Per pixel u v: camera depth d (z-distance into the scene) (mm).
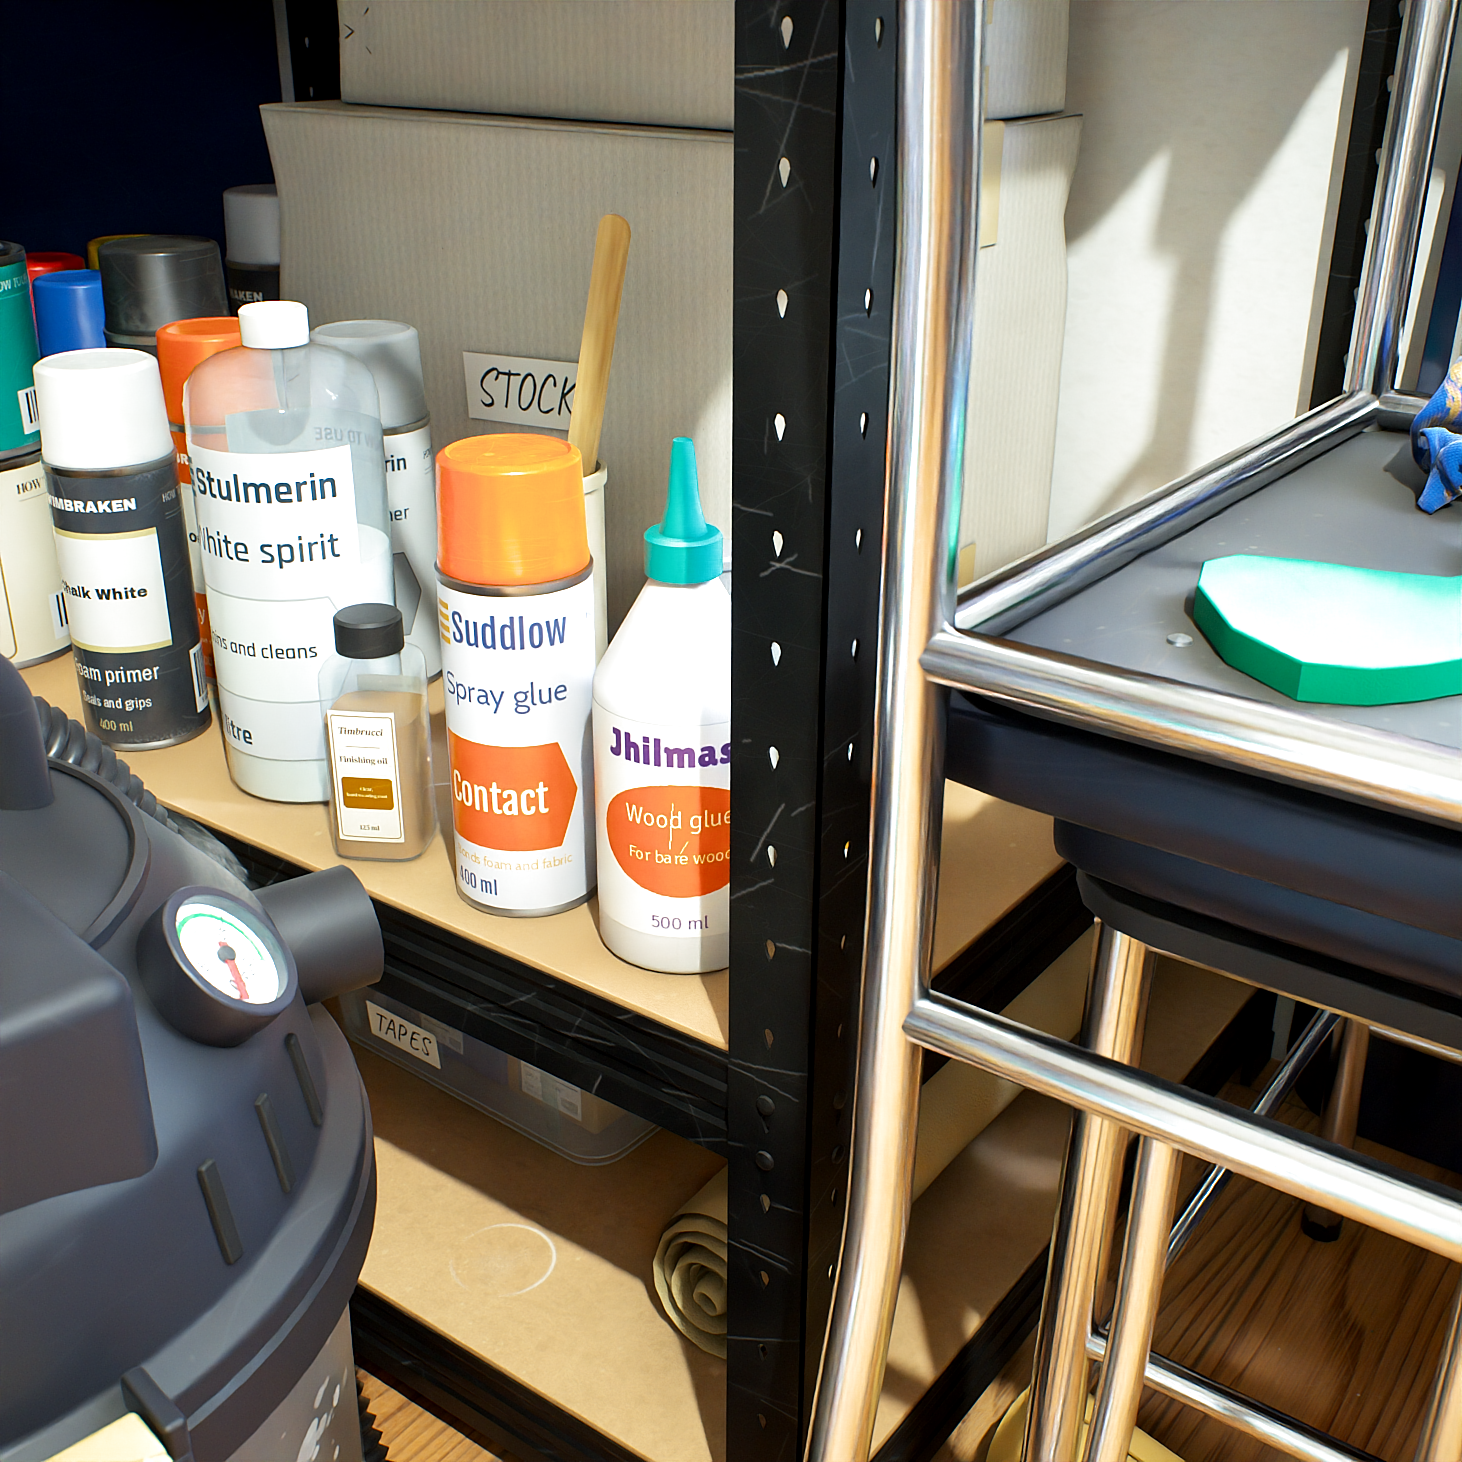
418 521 934
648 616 648
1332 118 980
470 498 660
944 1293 868
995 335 998
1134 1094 477
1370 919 475
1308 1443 574
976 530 1042
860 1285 554
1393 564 577
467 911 737
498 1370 823
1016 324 1018
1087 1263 603
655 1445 778
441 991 747
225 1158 464
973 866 777
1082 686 442
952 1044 508
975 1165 962
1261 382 1056
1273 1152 455
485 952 716
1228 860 459
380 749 751
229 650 804
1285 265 1024
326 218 1052
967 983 724
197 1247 453
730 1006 634
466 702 697
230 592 788
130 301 946
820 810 576
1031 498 1098
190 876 521
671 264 910
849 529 545
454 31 974
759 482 544
